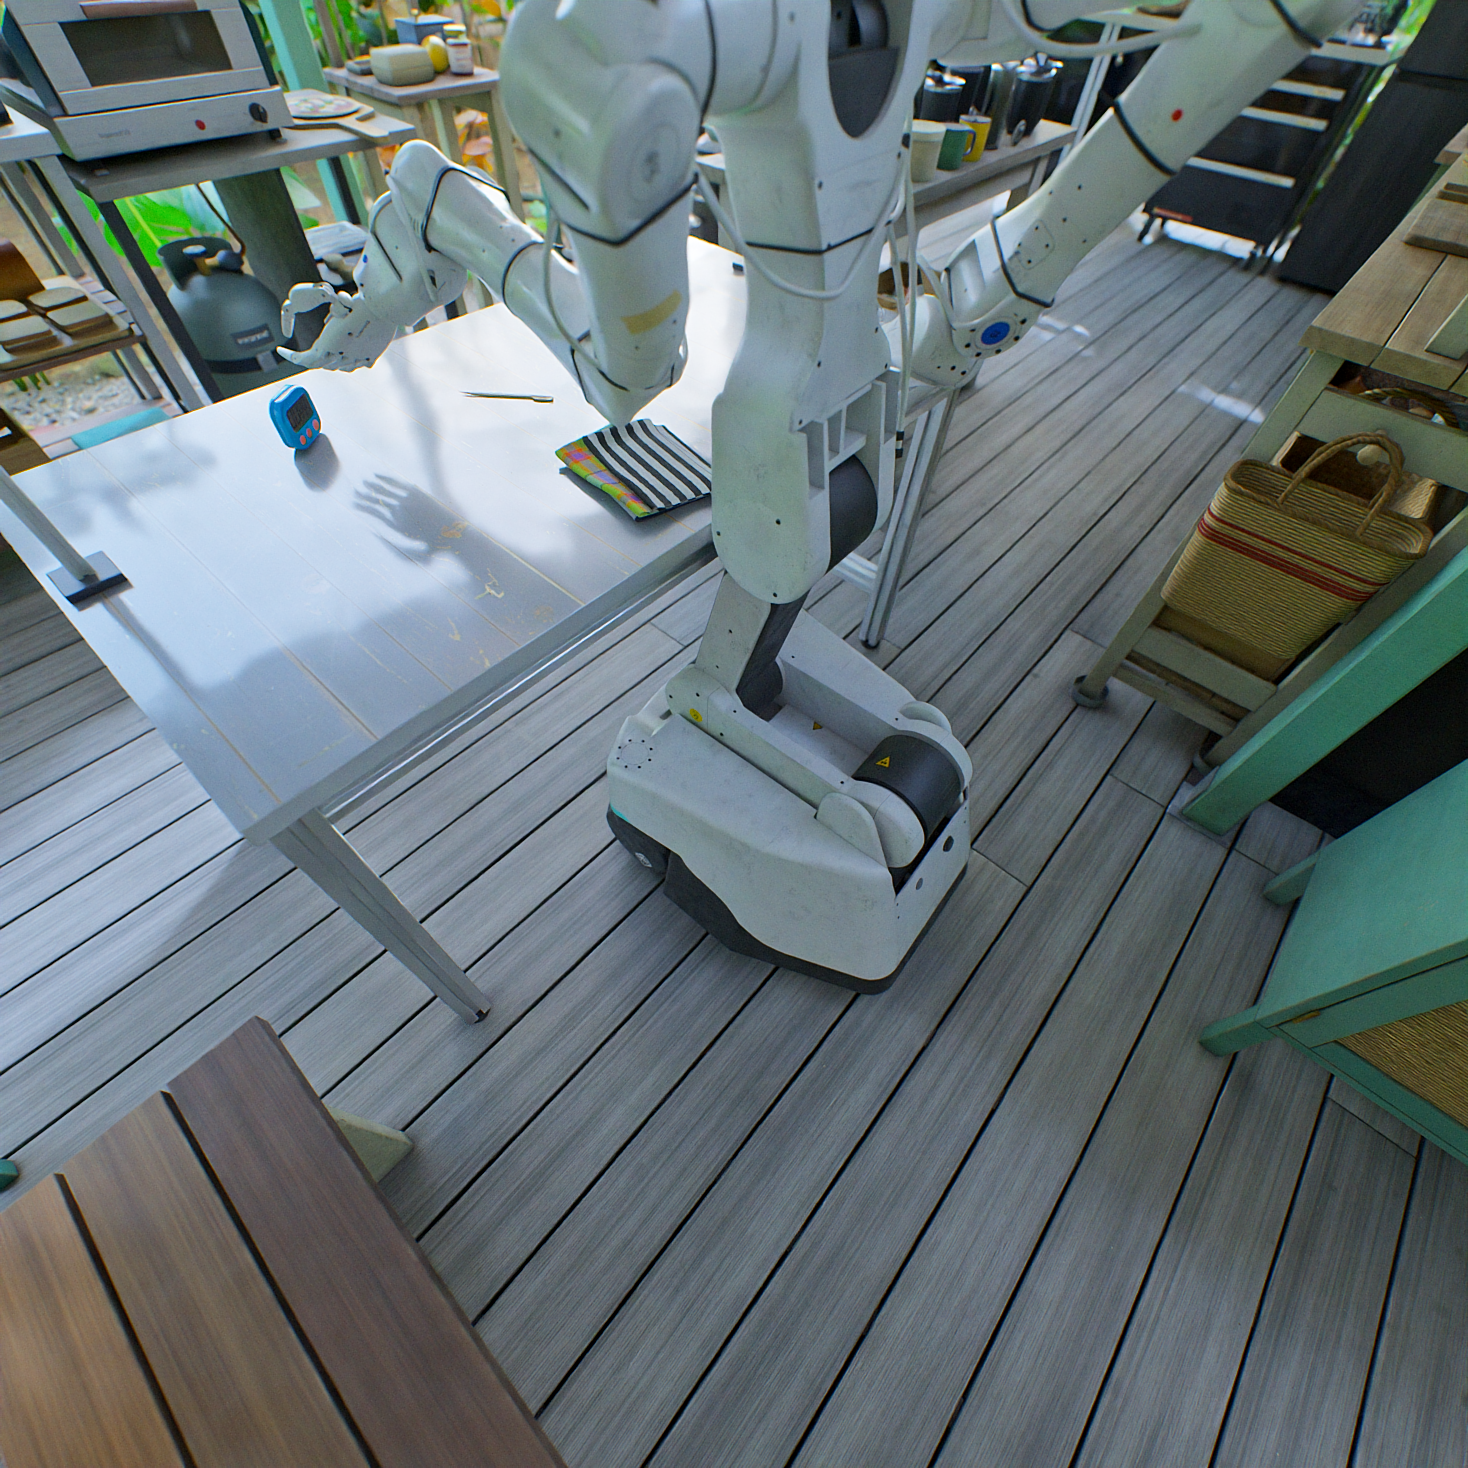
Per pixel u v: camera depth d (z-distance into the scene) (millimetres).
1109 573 2071
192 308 1926
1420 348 1002
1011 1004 1289
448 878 1405
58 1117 1130
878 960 1159
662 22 409
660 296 549
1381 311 1081
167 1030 1213
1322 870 1267
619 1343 982
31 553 811
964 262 724
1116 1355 997
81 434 1961
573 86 419
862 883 1039
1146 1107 1190
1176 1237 1079
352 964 1293
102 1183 709
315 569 810
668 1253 1046
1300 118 3167
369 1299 660
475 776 1557
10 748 1561
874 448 810
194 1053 1192
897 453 842
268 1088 766
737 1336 991
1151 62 552
